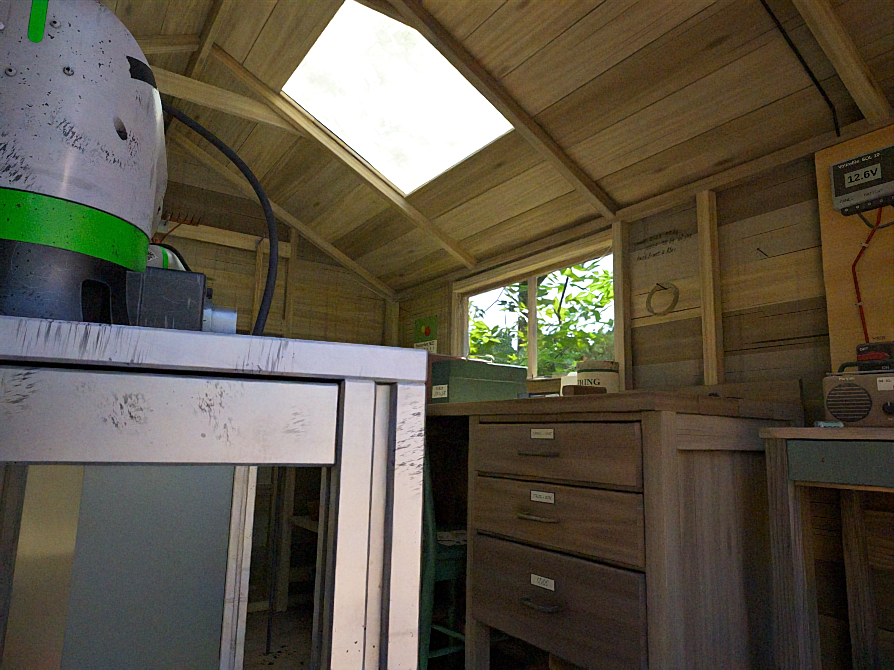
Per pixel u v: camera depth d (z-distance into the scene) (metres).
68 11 0.369
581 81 1.574
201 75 2.196
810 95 1.365
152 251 0.925
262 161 2.542
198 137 2.580
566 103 1.655
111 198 0.380
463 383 1.765
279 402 0.251
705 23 1.319
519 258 2.317
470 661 1.446
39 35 0.359
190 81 1.984
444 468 2.553
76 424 0.223
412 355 0.273
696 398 1.144
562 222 2.105
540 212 2.105
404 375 0.271
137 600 1.455
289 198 2.725
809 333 1.421
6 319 0.218
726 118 1.500
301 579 2.637
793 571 1.053
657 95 1.521
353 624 0.247
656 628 1.039
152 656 1.514
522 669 1.533
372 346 0.268
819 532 1.355
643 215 1.846
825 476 1.025
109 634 1.357
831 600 1.321
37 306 0.338
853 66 1.235
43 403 0.220
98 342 0.228
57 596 1.238
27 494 1.284
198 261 2.621
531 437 1.332
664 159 1.688
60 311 0.345
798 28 1.253
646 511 1.082
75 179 0.362
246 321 2.649
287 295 2.793
